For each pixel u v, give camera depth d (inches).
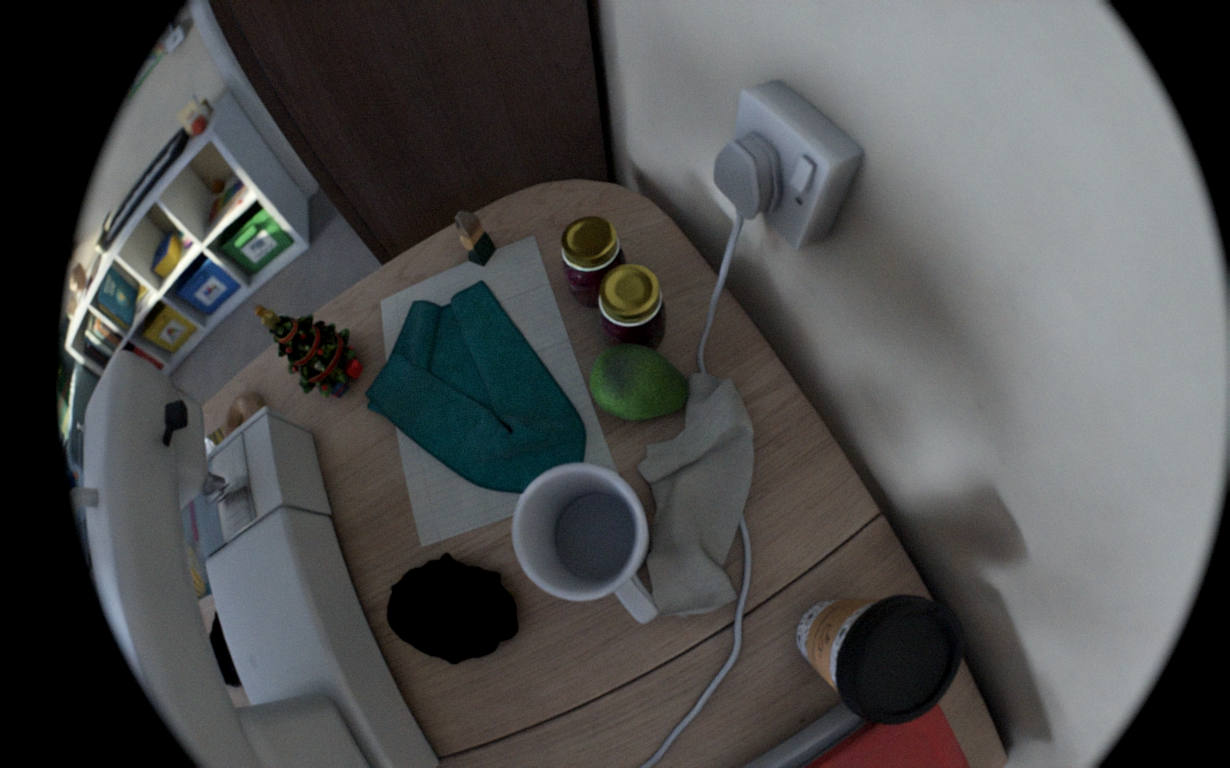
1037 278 6.32
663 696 13.01
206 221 44.77
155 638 3.99
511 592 14.46
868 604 10.21
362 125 14.37
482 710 12.72
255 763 4.63
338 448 16.49
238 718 5.33
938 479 12.15
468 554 14.96
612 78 19.01
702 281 18.89
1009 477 9.04
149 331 43.50
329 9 9.25
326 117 12.93
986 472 9.88
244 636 10.11
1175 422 3.70
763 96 9.72
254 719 5.76
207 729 3.84
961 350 9.27
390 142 15.93
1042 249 5.92
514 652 13.63
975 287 8.04
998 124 5.48
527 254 19.66
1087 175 4.23
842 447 17.45
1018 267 6.68
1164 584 3.80
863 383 14.08
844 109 8.85
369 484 15.92
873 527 14.90
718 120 13.81
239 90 38.10
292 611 10.74
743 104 10.22
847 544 14.76
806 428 16.42
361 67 12.20
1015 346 7.57
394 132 15.65
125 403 6.06
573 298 18.74
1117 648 5.23
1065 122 4.12
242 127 40.93
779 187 10.77
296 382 17.72
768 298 17.43
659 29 13.29
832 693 12.69
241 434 13.14
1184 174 2.06
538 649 13.69
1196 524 2.95
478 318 18.06
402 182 18.05
